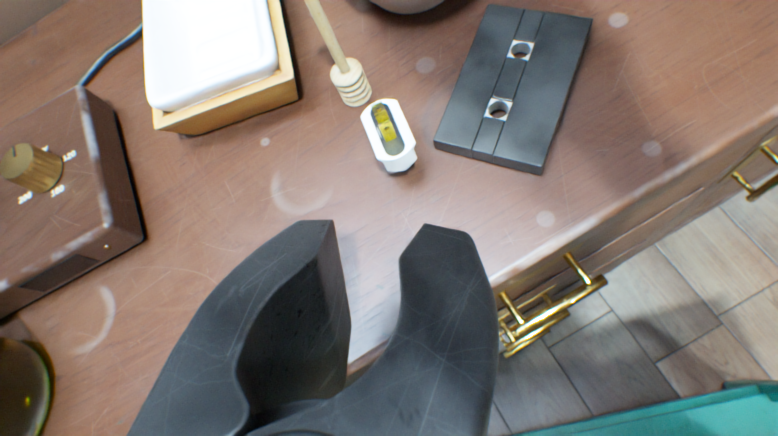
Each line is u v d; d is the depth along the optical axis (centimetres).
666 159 24.2
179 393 9.6
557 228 24.4
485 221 25.4
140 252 30.3
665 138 24.6
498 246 24.8
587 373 89.1
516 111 25.8
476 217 25.6
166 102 27.5
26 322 30.6
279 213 28.7
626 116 25.5
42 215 28.5
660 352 87.3
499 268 24.4
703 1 26.6
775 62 24.5
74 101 31.2
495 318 11.0
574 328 92.2
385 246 26.3
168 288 28.9
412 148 23.8
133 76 35.8
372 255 26.4
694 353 86.0
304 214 28.3
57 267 28.0
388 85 29.9
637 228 47.6
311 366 15.0
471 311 11.1
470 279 12.2
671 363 86.3
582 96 26.5
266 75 27.8
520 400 90.3
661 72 25.8
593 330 91.3
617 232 42.3
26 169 27.4
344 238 27.1
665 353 87.1
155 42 29.6
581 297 35.0
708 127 24.2
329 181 28.6
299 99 31.2
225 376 9.9
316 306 14.3
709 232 92.0
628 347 88.9
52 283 29.2
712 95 24.7
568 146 25.7
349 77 27.6
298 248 13.9
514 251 24.5
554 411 88.3
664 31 26.6
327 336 15.5
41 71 38.7
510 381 91.9
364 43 31.5
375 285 25.7
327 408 9.1
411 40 30.6
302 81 31.7
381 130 23.1
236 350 10.4
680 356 86.4
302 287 13.2
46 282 28.9
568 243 24.5
